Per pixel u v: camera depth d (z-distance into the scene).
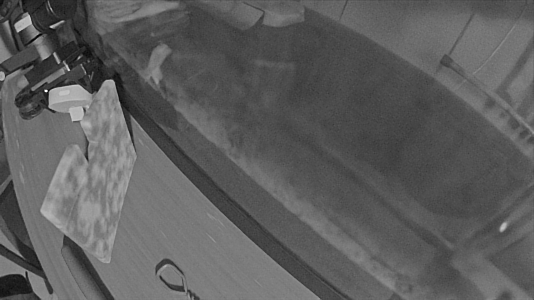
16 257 0.420
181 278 0.246
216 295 0.242
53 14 0.212
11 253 0.400
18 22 0.203
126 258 0.243
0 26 0.679
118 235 0.257
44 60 0.249
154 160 0.339
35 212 0.235
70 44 0.284
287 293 0.259
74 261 0.204
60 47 0.274
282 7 0.444
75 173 0.172
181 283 0.242
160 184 0.317
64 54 0.269
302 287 0.267
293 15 0.444
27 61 0.221
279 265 0.280
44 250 0.211
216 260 0.269
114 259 0.237
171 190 0.315
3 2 0.166
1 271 0.571
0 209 0.520
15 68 0.200
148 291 0.226
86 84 0.308
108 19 0.352
